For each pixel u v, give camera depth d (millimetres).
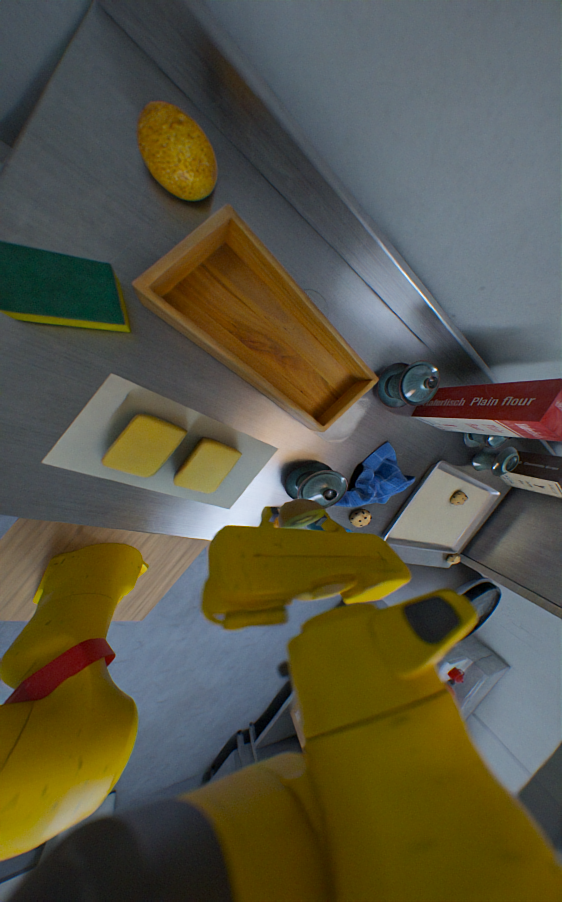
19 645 298
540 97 175
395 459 522
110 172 221
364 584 193
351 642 128
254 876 80
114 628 1351
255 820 96
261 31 194
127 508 331
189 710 1872
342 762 97
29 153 200
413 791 86
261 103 208
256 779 115
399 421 490
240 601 154
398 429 497
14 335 232
